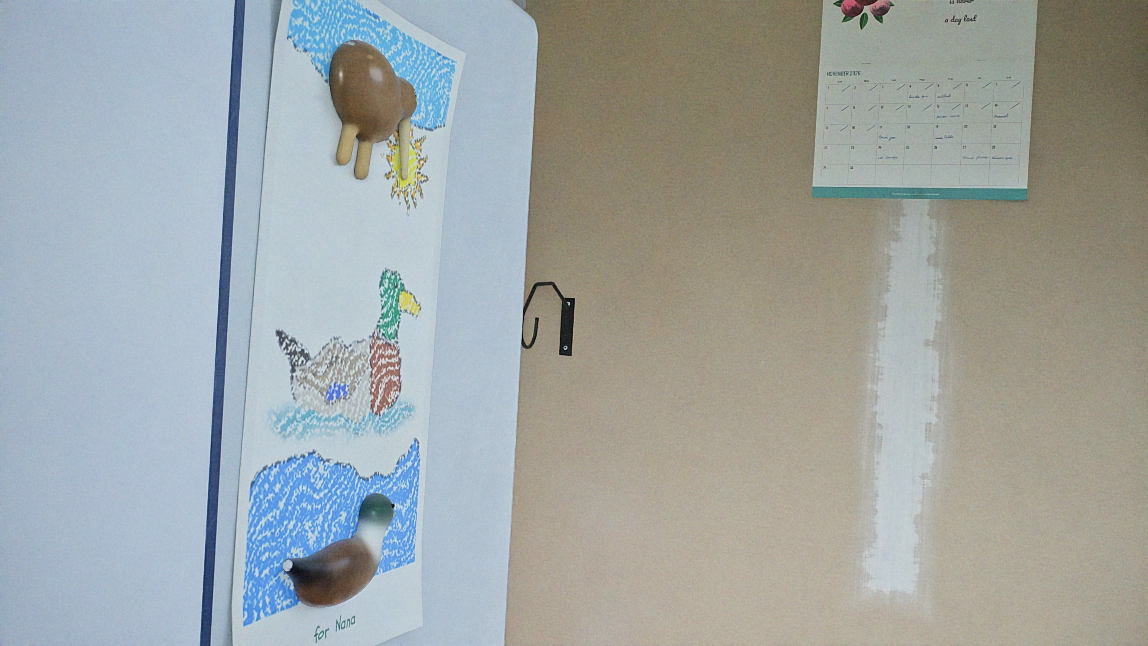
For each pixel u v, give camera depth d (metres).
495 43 0.425
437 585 0.401
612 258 1.607
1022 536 1.403
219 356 0.267
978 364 1.425
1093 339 1.377
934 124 1.447
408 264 0.363
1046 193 1.399
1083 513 1.378
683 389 1.566
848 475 1.481
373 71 0.316
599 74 1.619
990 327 1.420
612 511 1.601
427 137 0.371
